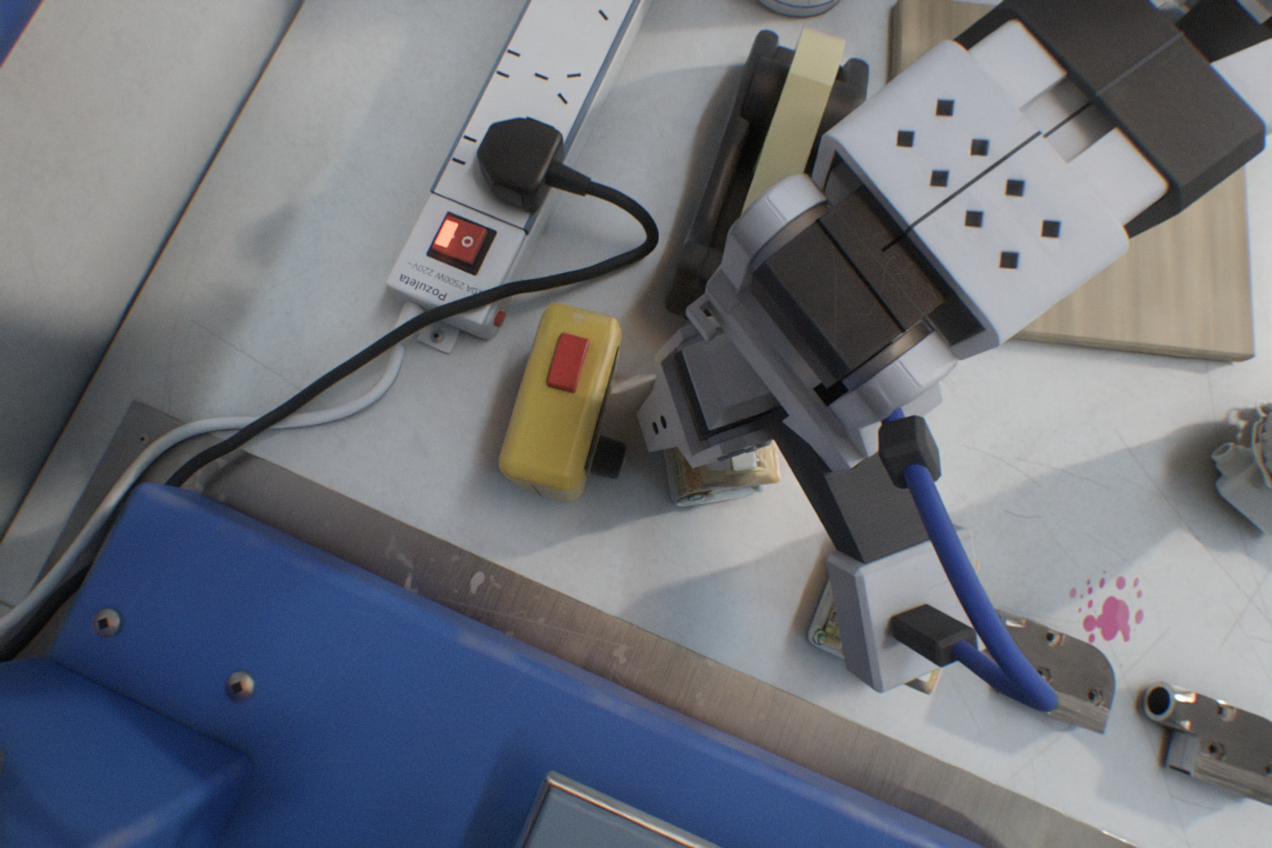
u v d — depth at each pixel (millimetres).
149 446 341
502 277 333
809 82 304
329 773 275
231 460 346
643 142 377
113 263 344
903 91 138
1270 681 332
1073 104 143
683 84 383
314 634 284
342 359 356
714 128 378
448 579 337
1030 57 139
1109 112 136
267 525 324
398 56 385
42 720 234
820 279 144
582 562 340
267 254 365
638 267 365
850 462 175
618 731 279
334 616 285
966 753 326
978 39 154
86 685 271
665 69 384
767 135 317
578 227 368
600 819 213
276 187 371
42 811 192
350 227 368
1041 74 139
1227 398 355
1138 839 320
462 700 280
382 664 282
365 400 339
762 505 345
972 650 165
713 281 183
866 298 142
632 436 350
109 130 313
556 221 369
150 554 289
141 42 310
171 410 351
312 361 356
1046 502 346
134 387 353
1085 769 325
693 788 275
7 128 271
